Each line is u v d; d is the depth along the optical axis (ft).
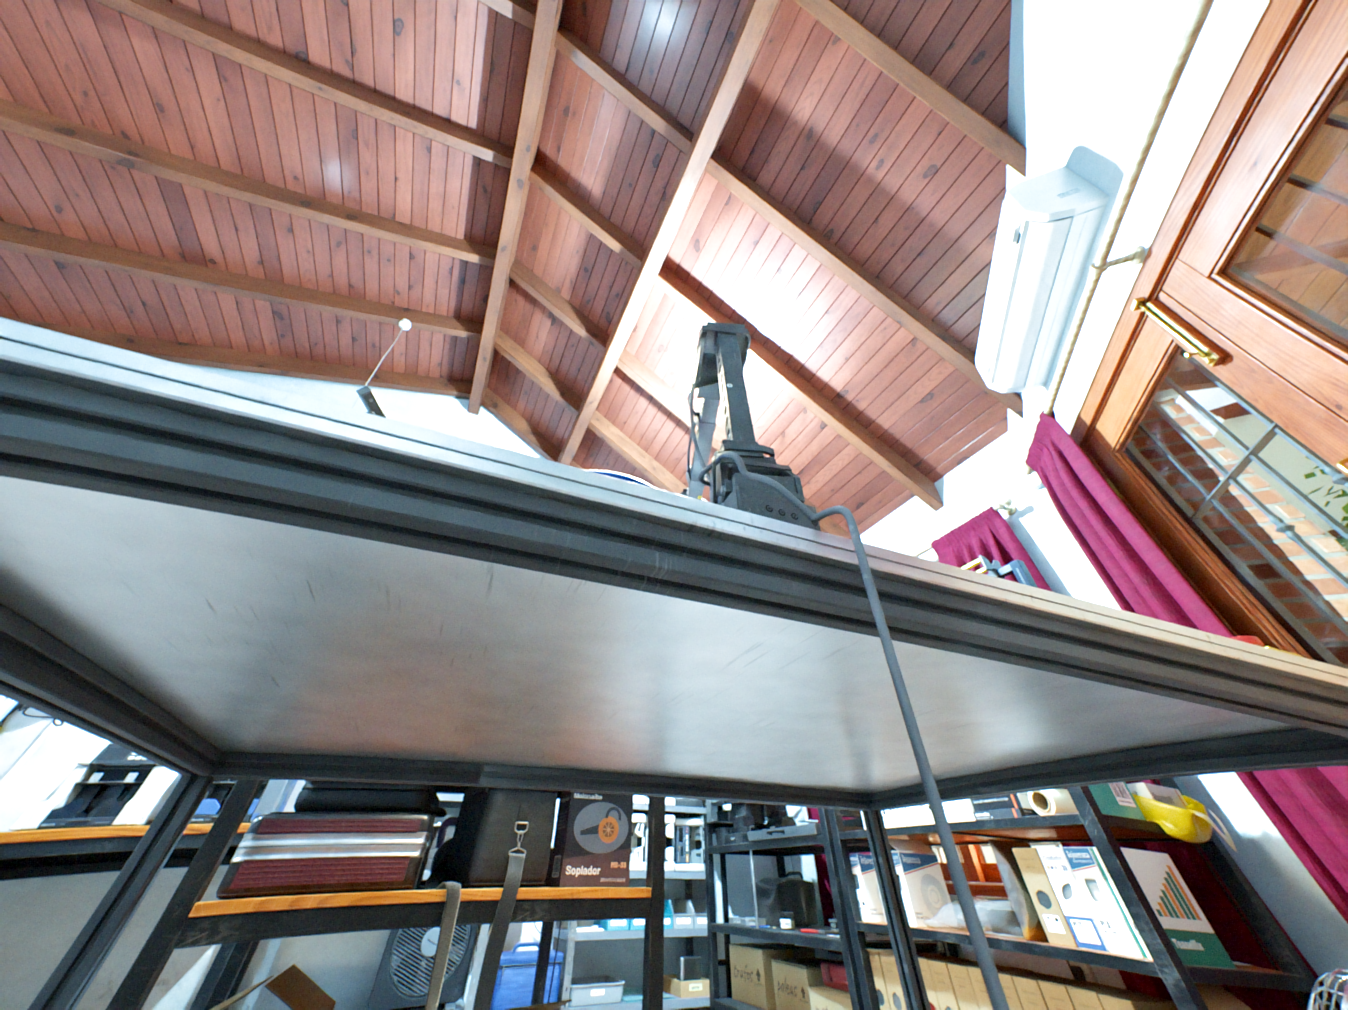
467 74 9.732
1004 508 8.525
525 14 8.899
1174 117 4.649
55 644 1.733
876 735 2.866
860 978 6.235
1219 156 4.287
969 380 9.016
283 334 13.019
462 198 11.444
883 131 7.839
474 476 1.062
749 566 1.261
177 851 7.906
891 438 10.269
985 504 9.129
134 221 10.404
